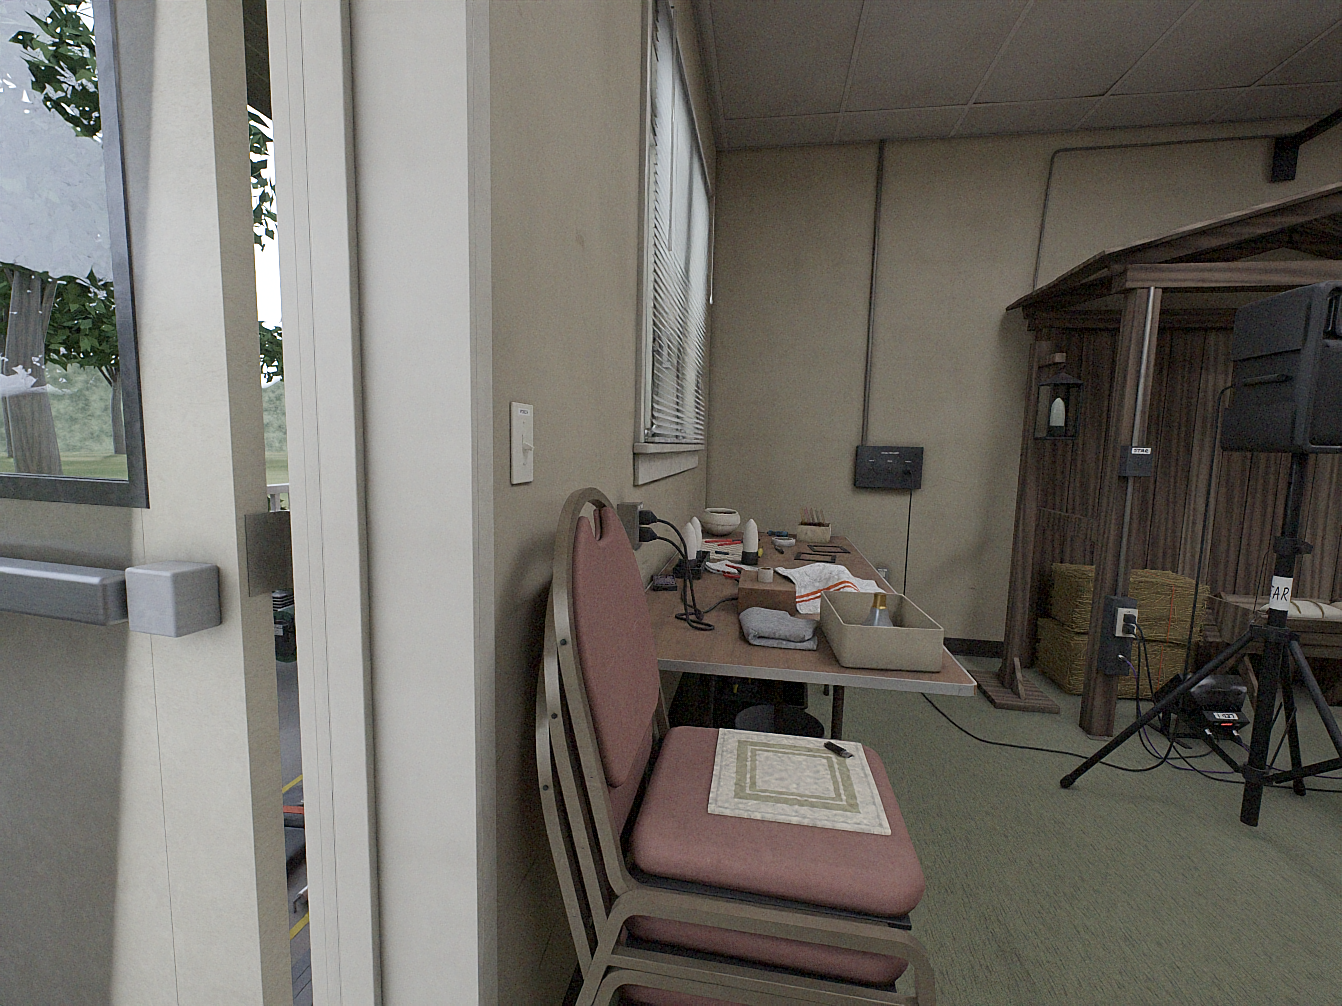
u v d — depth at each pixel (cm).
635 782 94.3
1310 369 155.1
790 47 244.8
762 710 193.9
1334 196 213.9
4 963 92.7
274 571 76.0
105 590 67.9
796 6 222.1
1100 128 299.5
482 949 74.8
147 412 72.9
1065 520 276.9
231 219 68.5
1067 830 183.8
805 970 74.5
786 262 332.1
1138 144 293.6
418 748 71.9
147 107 68.2
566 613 73.7
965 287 318.6
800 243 329.9
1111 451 238.2
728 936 76.1
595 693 75.5
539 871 97.5
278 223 67.7
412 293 65.9
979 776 213.0
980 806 195.1
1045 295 289.4
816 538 267.8
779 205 329.6
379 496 69.2
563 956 112.3
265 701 75.9
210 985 80.2
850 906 72.4
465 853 72.3
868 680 111.9
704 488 343.6
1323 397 156.0
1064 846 176.3
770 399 341.4
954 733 244.9
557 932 108.1
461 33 62.1
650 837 78.4
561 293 96.6
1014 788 206.0
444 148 63.6
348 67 63.8
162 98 67.5
